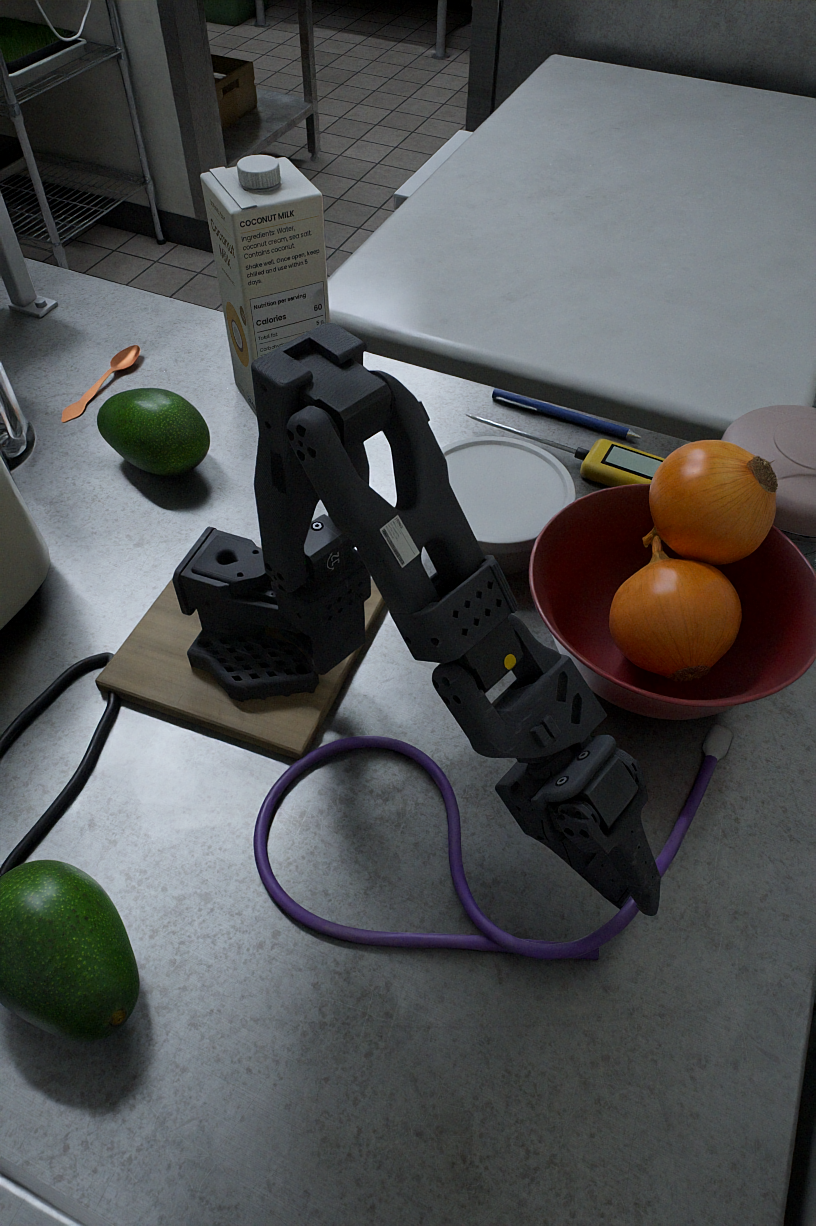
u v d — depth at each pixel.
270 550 0.452
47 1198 0.329
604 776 0.412
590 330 0.938
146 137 2.535
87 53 2.316
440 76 3.743
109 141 2.599
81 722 0.560
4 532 0.561
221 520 0.682
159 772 0.538
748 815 0.526
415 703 0.574
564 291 0.988
